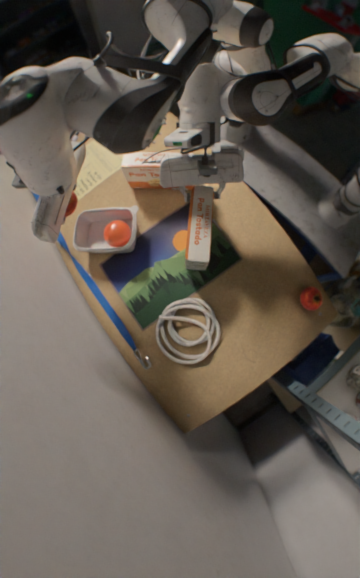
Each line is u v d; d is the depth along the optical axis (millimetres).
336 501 420
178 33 154
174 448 452
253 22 181
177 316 588
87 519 138
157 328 572
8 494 94
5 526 63
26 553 54
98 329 563
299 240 1152
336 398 496
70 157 231
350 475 448
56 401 254
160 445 412
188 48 164
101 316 590
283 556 292
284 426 1059
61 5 919
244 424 1332
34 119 125
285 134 1568
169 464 377
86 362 403
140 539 158
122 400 425
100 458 242
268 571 201
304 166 784
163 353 580
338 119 1602
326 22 521
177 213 610
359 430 290
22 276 359
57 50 1553
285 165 783
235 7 164
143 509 215
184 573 131
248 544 280
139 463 305
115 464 257
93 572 76
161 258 599
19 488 109
